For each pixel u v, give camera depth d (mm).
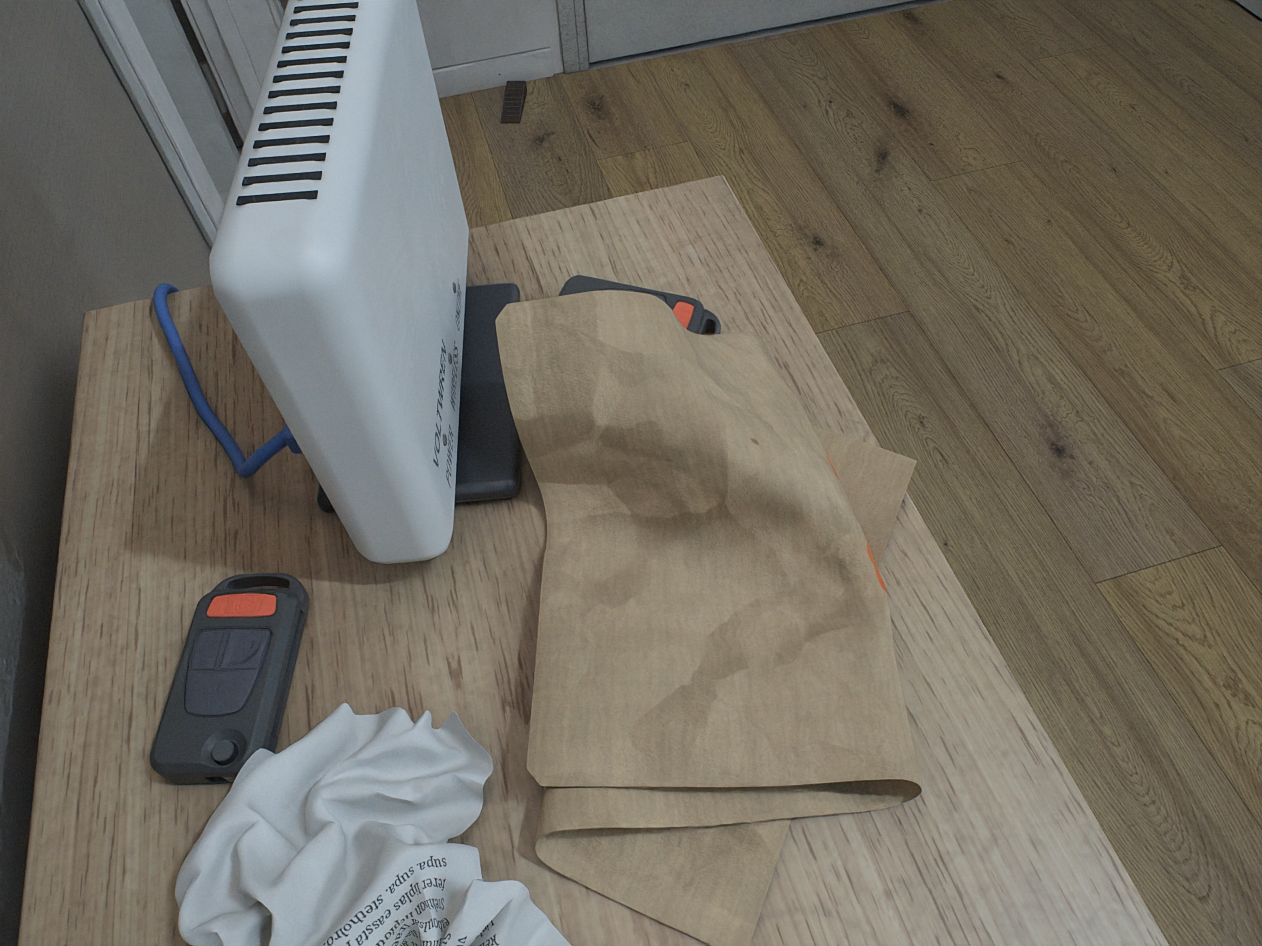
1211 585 1207
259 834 262
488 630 325
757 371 359
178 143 681
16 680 330
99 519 361
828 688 286
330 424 256
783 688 289
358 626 328
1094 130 1814
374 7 285
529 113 1922
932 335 1497
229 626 314
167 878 279
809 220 1681
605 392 321
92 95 567
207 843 258
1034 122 1837
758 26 2061
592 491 343
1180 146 1773
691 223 455
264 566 345
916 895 269
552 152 1837
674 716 283
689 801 278
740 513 332
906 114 1870
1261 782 1054
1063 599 1203
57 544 384
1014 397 1412
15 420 376
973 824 280
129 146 613
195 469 374
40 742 307
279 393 246
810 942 262
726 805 279
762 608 320
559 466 337
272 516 358
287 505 361
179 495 366
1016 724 298
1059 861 273
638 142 1846
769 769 275
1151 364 1442
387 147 271
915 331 1503
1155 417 1378
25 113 462
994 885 269
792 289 1574
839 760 273
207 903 257
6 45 460
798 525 327
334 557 346
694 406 320
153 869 281
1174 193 1689
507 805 289
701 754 277
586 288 408
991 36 2036
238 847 257
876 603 316
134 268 562
